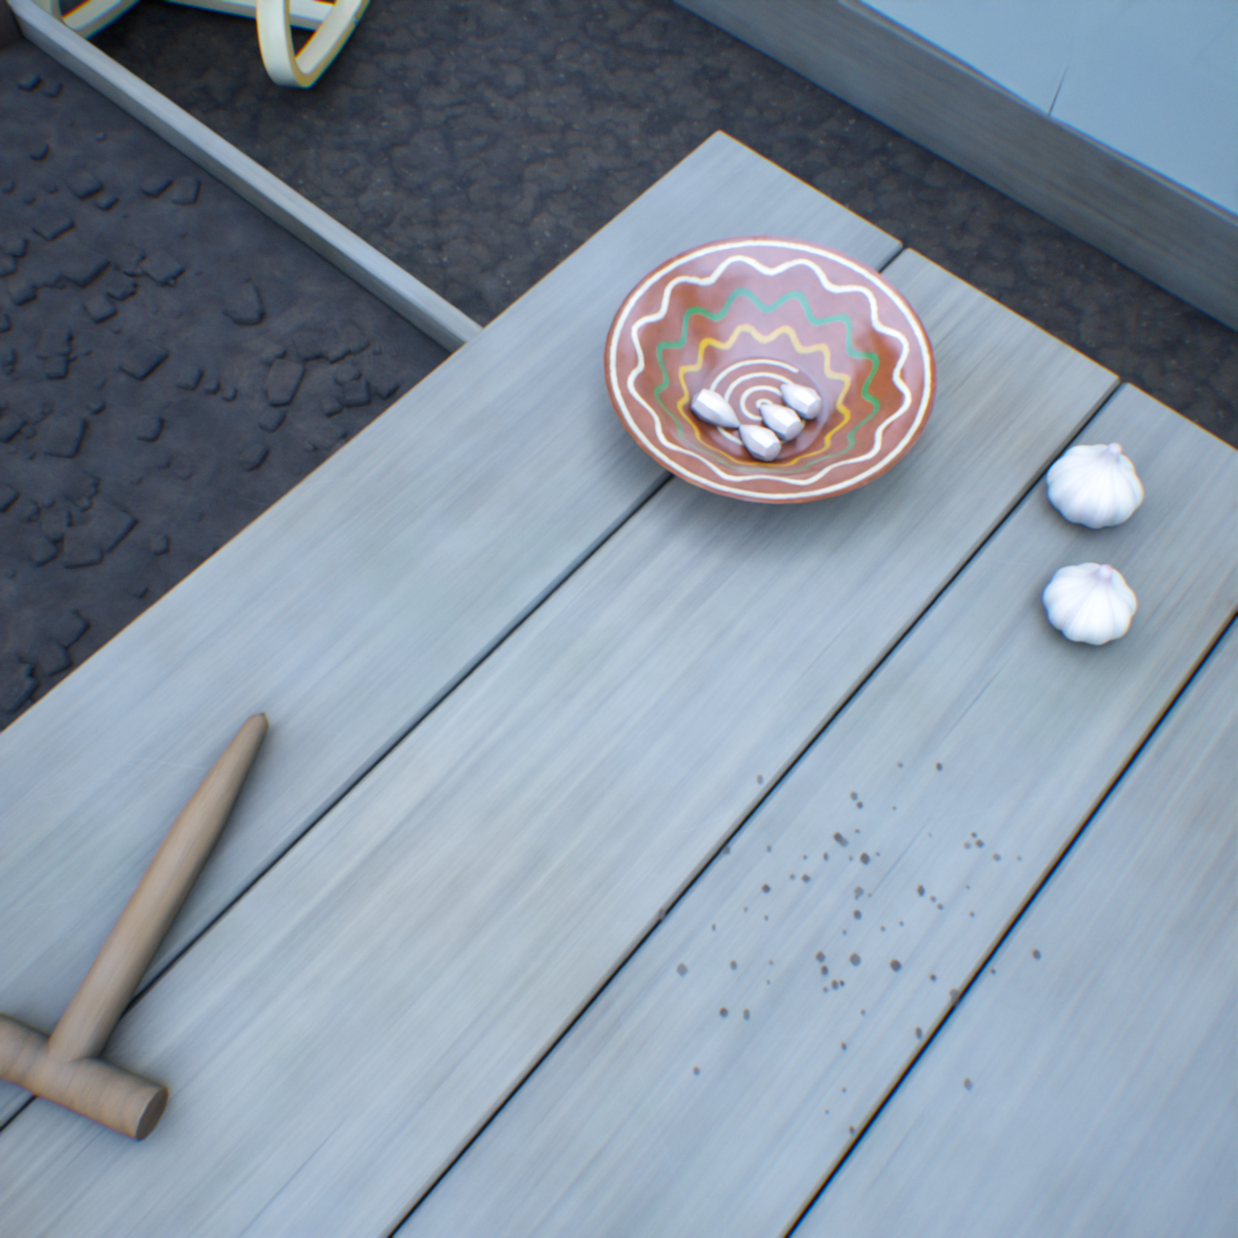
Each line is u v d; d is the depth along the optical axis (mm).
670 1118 601
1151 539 755
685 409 775
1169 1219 583
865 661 714
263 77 2003
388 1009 622
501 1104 607
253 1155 590
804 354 799
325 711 694
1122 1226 581
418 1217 579
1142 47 1606
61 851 655
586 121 1970
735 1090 607
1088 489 733
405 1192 584
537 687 703
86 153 1548
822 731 710
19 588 1267
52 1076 580
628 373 746
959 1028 622
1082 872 659
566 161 1930
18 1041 587
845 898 651
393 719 692
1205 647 722
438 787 675
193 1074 606
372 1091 604
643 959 635
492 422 786
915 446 783
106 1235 573
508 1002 624
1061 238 1875
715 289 788
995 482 772
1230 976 636
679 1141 596
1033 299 1819
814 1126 600
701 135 1961
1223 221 1689
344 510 754
